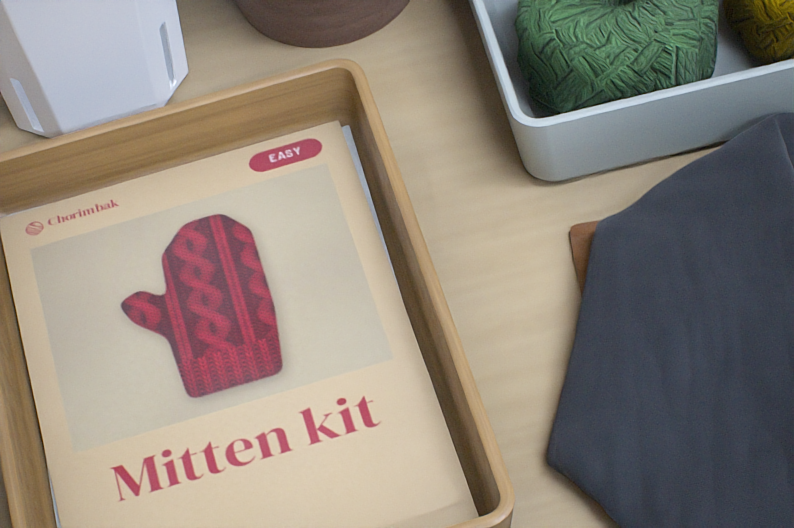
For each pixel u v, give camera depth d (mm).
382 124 864
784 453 768
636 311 803
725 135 872
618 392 788
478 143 897
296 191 880
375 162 871
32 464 812
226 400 821
